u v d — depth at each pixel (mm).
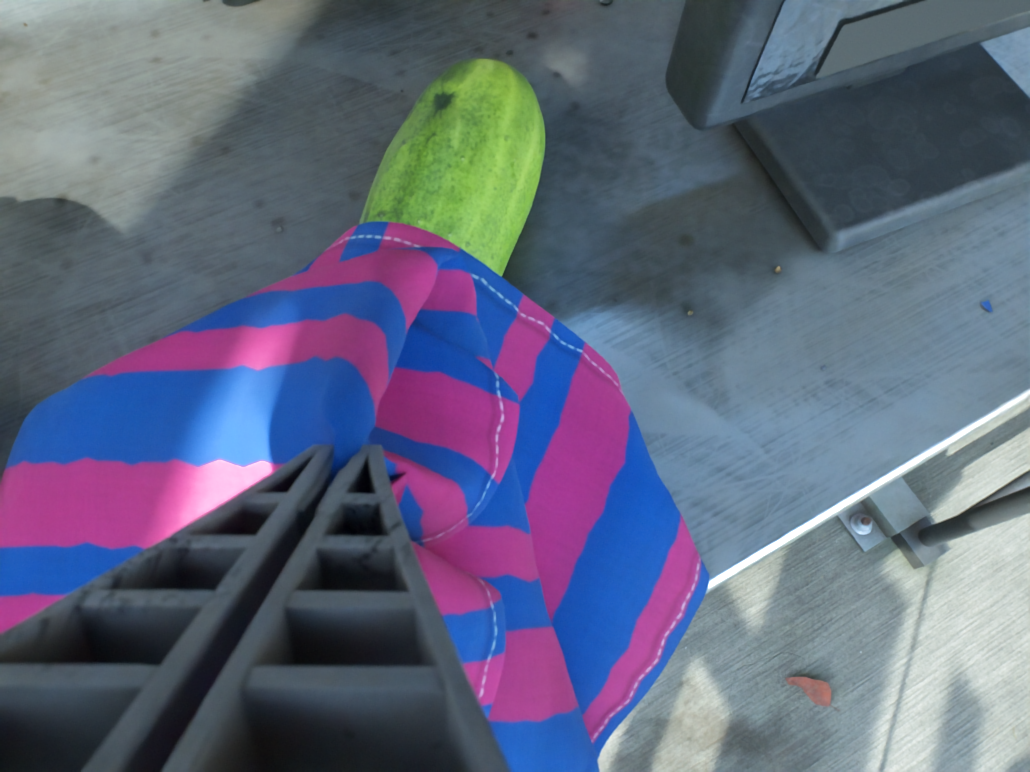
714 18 183
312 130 257
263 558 88
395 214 191
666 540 193
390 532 93
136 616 78
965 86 258
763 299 234
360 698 66
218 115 259
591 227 243
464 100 202
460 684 65
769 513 205
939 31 211
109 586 82
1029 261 243
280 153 253
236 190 246
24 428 183
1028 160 245
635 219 244
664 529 193
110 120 257
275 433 142
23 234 237
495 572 167
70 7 279
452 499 149
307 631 79
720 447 213
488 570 166
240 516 101
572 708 173
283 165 251
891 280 238
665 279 235
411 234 187
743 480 209
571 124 261
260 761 69
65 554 171
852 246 243
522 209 210
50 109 258
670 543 193
